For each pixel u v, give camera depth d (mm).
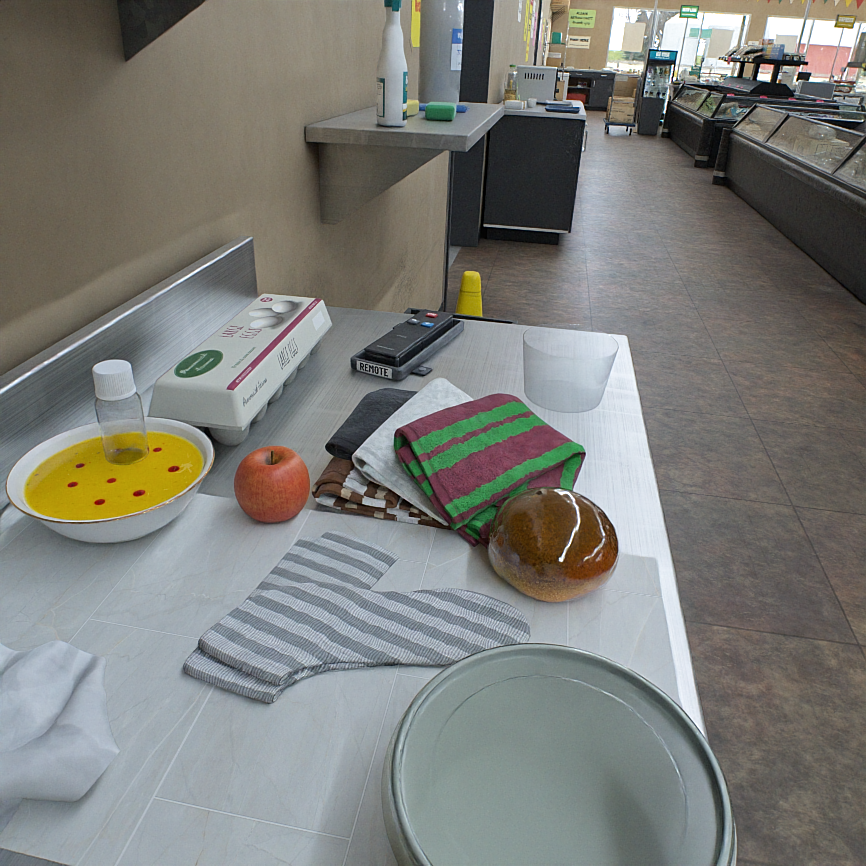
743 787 1342
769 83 9402
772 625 1736
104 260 755
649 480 666
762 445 2548
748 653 1652
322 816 363
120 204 771
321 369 860
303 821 360
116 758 387
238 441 688
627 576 542
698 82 13594
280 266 1275
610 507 624
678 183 7726
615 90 18871
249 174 1094
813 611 1785
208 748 396
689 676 457
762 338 3527
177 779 378
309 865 341
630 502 633
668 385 2977
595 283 4235
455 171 4645
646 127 12276
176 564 533
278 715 418
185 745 397
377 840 353
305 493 576
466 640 469
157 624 478
